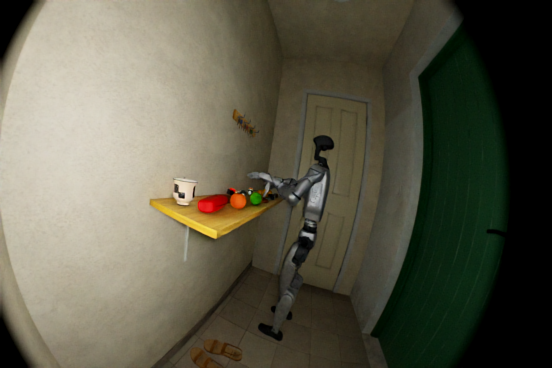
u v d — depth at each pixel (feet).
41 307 0.331
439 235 1.461
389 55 2.863
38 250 0.409
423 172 2.083
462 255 0.791
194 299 2.417
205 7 1.324
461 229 0.927
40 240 0.433
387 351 1.660
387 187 3.451
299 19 3.230
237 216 1.528
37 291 0.337
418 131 2.136
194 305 2.437
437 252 1.415
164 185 1.558
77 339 0.544
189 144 1.807
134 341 1.176
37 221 0.421
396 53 2.431
